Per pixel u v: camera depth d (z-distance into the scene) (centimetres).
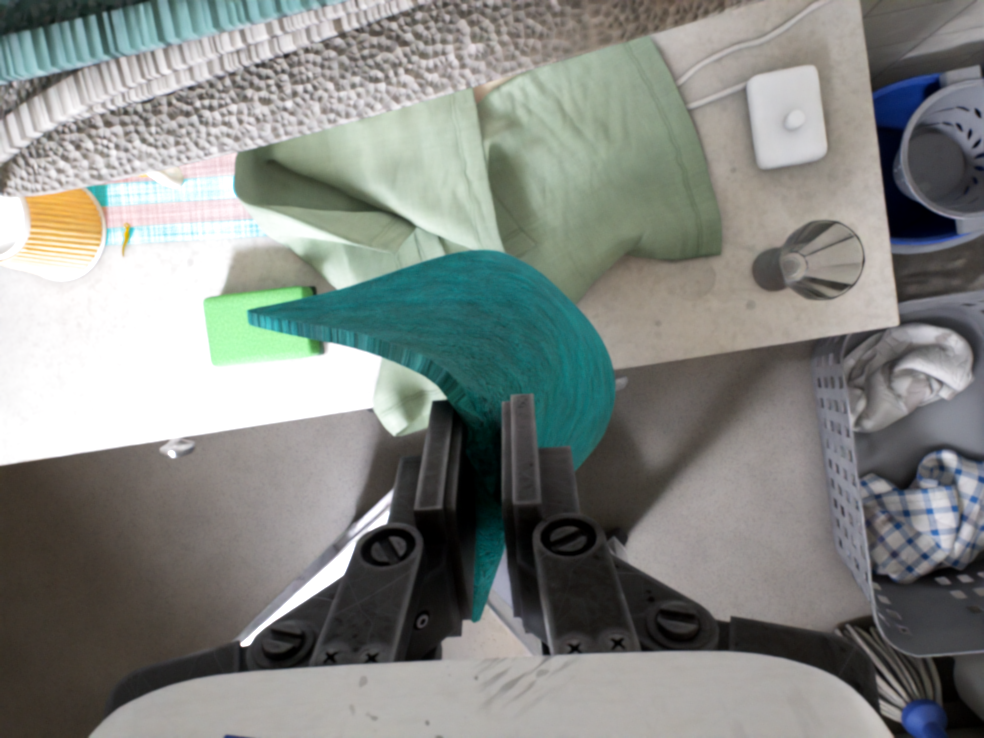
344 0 10.2
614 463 146.9
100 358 64.9
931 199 122.1
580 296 58.7
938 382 133.3
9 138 14.3
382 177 58.2
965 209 112.1
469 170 57.6
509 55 14.3
